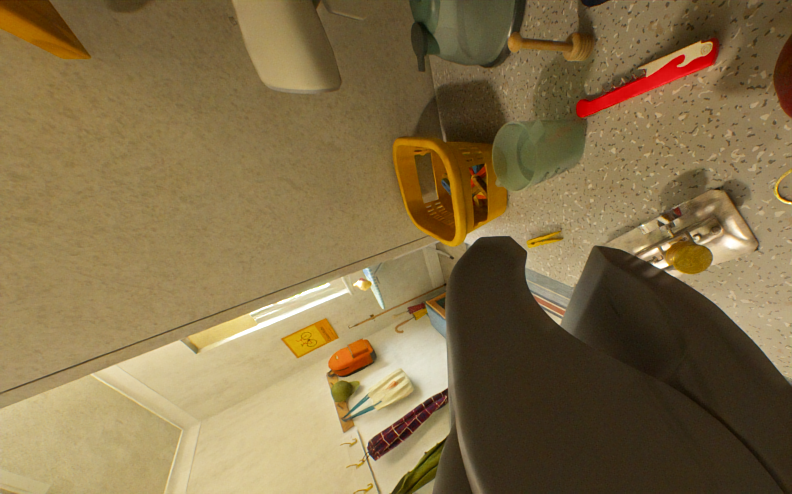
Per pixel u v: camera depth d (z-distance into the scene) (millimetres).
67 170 278
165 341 384
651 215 276
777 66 146
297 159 392
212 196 352
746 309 247
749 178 208
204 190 346
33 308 299
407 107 457
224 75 318
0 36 231
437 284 3258
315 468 1808
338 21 360
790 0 161
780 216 203
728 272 245
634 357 80
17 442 1215
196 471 1894
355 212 473
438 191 528
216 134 333
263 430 2109
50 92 255
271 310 2388
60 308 311
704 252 196
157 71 288
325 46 208
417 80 450
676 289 77
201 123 321
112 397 1734
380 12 384
